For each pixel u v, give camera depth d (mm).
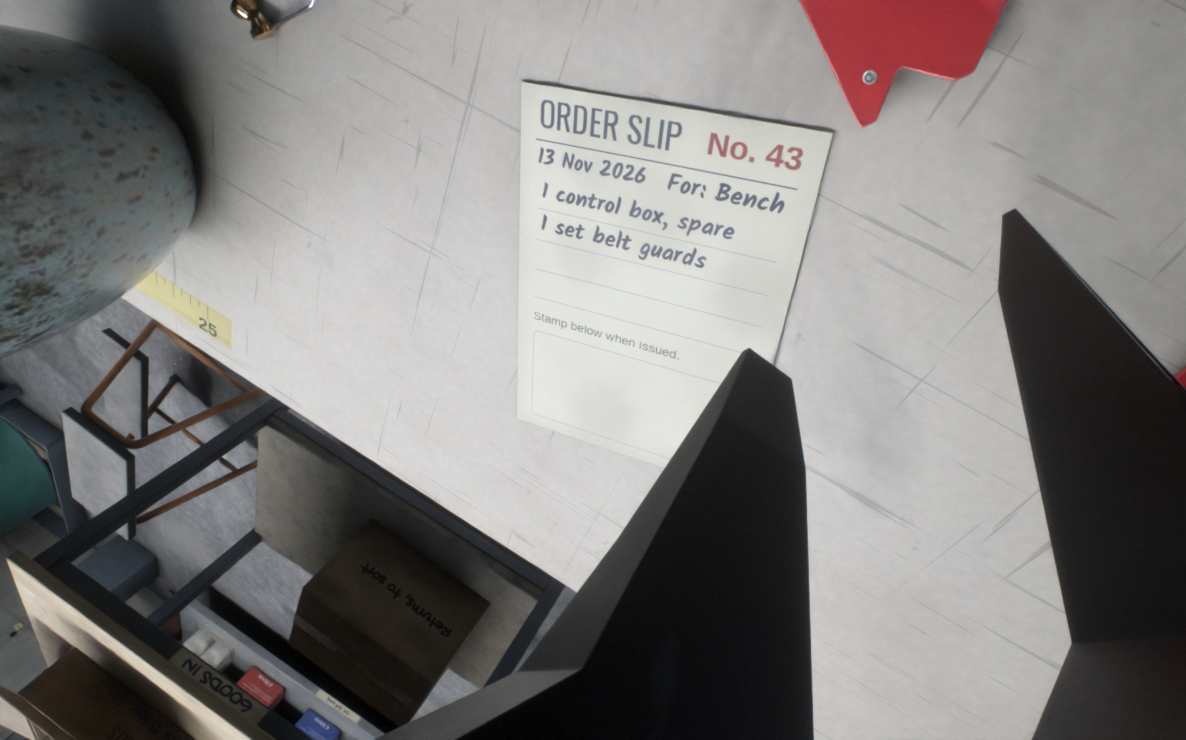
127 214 277
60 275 257
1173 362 196
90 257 267
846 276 223
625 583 87
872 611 288
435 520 1602
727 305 244
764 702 92
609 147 233
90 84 268
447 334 310
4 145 233
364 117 270
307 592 1489
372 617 1505
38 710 1211
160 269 377
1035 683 272
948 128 191
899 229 209
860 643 300
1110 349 53
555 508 338
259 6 265
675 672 87
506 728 74
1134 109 172
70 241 256
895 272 216
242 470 2026
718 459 99
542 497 338
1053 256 67
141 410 1860
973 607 266
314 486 1715
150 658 1169
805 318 236
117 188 270
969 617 269
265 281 344
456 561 1618
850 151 204
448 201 274
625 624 85
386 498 1609
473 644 1777
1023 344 61
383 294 314
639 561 88
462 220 275
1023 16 172
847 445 254
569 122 234
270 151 300
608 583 91
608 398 288
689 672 88
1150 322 193
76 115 257
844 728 332
